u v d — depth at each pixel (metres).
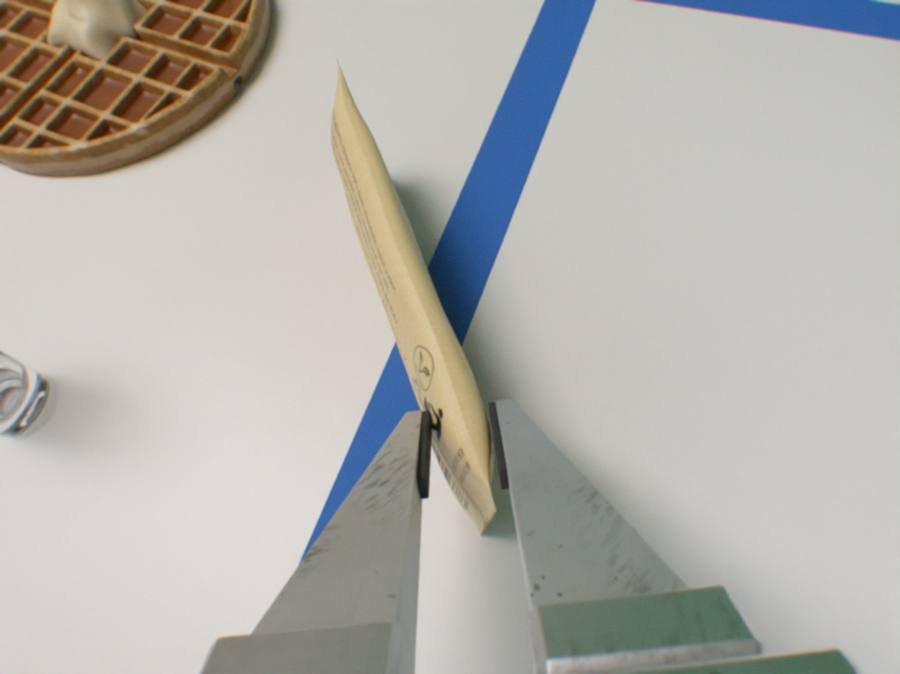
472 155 0.251
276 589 0.188
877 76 0.246
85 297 0.243
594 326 0.213
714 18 0.269
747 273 0.215
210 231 0.250
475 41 0.279
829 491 0.182
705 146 0.240
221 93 0.272
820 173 0.229
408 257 0.163
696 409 0.197
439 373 0.150
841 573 0.172
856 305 0.205
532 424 0.139
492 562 0.184
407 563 0.101
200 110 0.268
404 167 0.252
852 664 0.059
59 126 0.268
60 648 0.187
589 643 0.074
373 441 0.204
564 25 0.277
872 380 0.194
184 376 0.223
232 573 0.191
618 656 0.072
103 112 0.262
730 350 0.204
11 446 0.218
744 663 0.061
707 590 0.079
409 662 0.085
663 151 0.241
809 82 0.248
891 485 0.180
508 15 0.284
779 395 0.195
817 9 0.265
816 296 0.208
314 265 0.237
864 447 0.186
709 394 0.198
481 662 0.173
